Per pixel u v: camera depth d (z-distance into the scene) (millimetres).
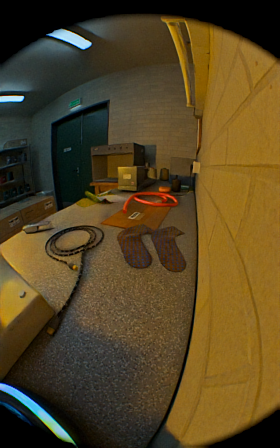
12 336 88
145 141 1799
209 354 82
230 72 56
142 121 1643
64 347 134
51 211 1751
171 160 1372
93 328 174
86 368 113
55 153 2494
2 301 118
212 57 79
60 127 2172
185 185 1338
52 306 195
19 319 109
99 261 320
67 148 2397
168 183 1495
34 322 134
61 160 2592
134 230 453
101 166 1931
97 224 501
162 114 1503
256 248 71
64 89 1387
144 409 64
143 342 160
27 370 73
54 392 61
